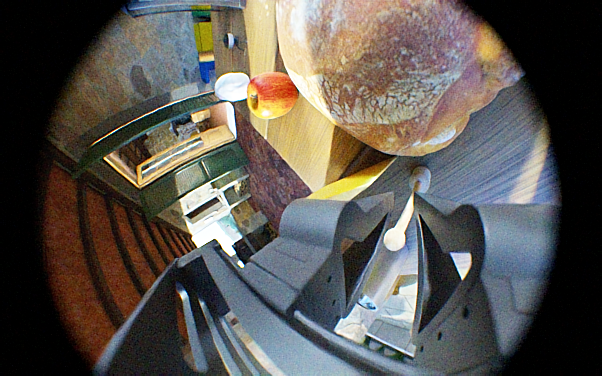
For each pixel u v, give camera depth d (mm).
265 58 159
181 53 772
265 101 147
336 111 78
